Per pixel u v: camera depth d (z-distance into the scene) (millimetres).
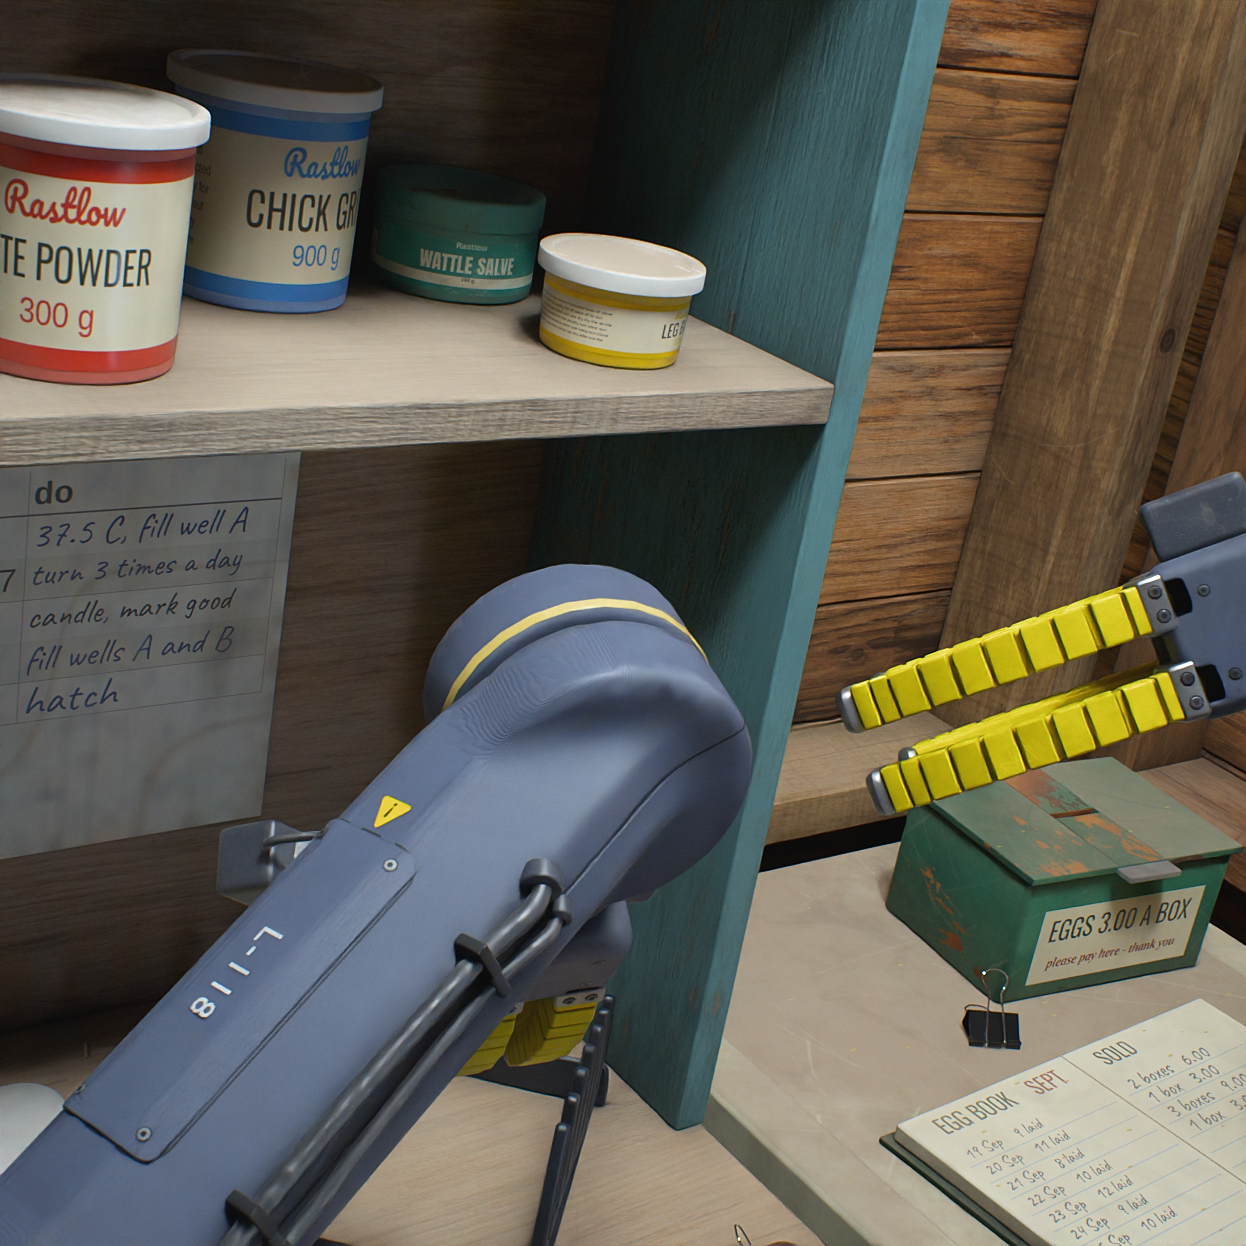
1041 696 1544
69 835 1063
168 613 1042
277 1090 526
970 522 1542
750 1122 1131
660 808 598
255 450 778
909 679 682
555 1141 905
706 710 590
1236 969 1381
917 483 1498
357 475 1078
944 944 1325
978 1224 1078
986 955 1290
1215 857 1333
